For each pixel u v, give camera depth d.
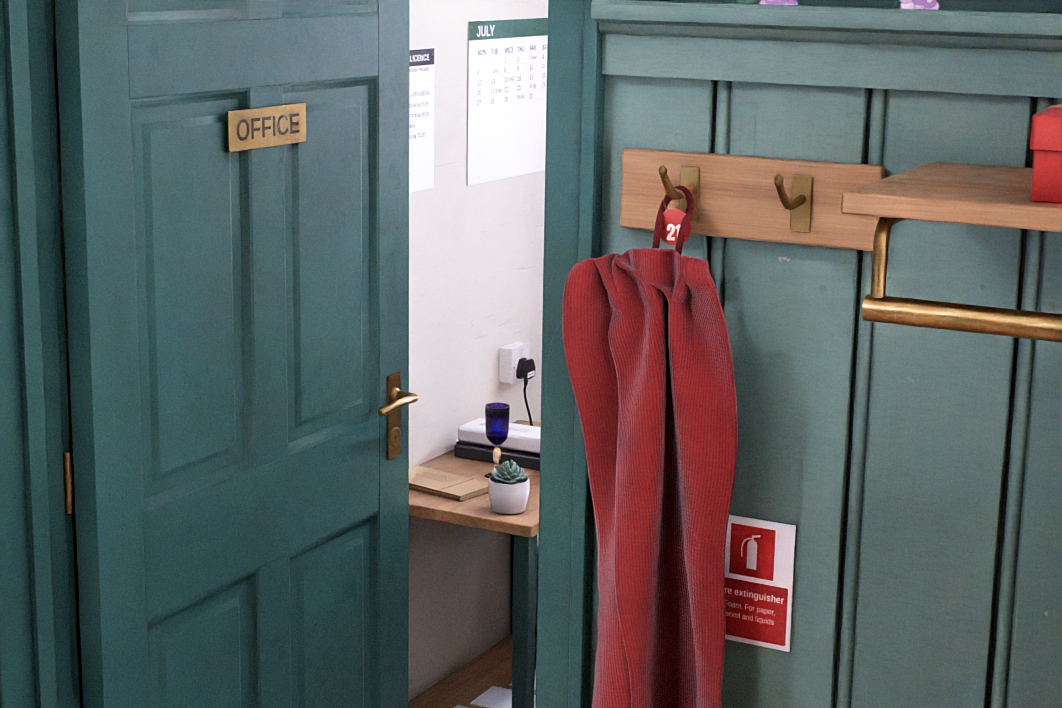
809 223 1.927
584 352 2.002
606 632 2.033
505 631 4.450
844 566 2.017
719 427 1.955
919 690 1.991
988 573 1.928
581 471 2.110
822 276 1.955
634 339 1.977
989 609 1.935
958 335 1.896
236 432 3.051
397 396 3.446
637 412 1.966
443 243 3.964
